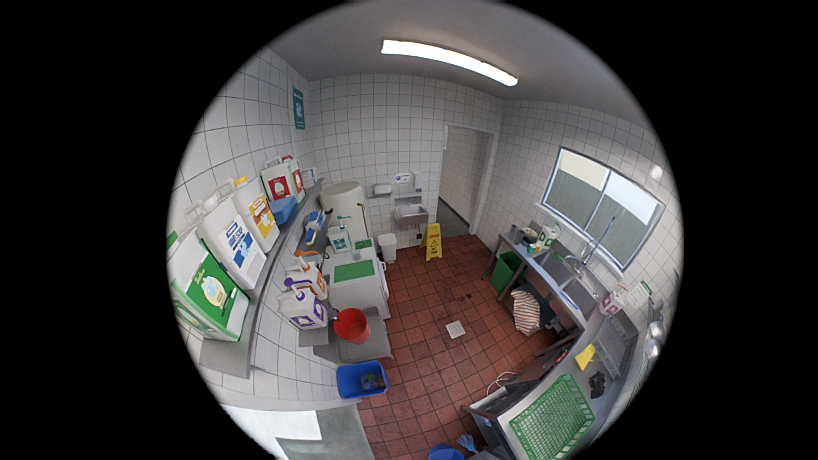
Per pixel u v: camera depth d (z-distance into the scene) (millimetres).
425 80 1221
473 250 2920
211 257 129
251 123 310
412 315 1884
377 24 255
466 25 264
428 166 2041
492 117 1760
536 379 740
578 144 956
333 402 607
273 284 568
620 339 590
